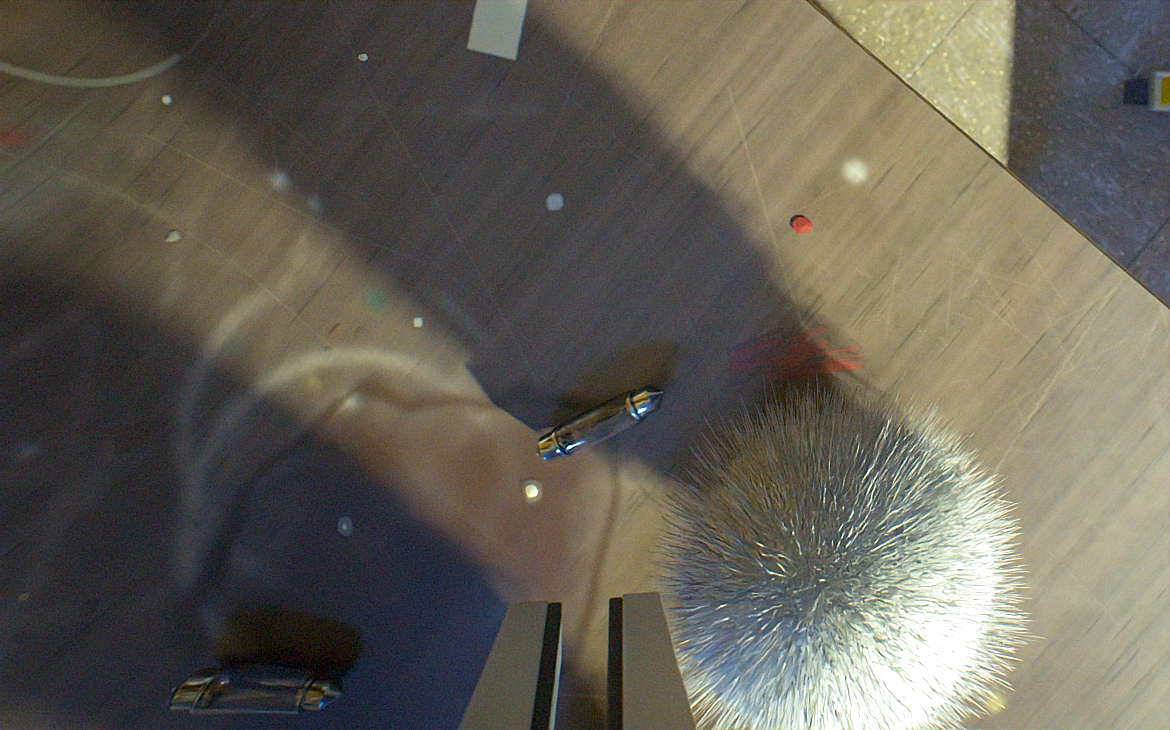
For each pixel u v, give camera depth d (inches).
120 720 8.84
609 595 8.91
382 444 8.82
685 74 8.85
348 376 8.82
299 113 8.77
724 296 8.89
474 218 8.83
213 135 8.76
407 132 8.80
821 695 6.52
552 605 5.36
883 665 6.40
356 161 8.79
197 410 8.80
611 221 8.85
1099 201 38.25
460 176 8.82
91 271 8.76
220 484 8.81
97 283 8.76
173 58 8.74
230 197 8.77
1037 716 9.02
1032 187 38.18
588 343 8.87
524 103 8.82
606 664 8.92
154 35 8.73
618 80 8.83
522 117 8.82
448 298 8.83
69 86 8.72
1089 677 9.03
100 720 8.83
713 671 6.81
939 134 8.91
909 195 8.91
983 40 38.03
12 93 8.72
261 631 8.82
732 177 8.87
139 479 8.80
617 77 8.83
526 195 8.83
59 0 8.71
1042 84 38.12
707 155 8.86
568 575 8.88
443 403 8.83
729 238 8.88
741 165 8.87
